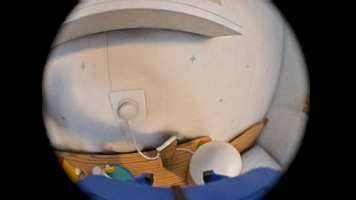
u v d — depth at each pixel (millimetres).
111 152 260
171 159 253
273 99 611
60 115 150
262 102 522
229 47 255
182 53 219
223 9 107
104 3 59
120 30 152
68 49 115
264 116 690
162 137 303
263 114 645
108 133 231
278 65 468
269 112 653
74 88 154
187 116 301
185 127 319
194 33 207
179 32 196
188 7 94
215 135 416
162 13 99
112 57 169
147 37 179
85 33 110
